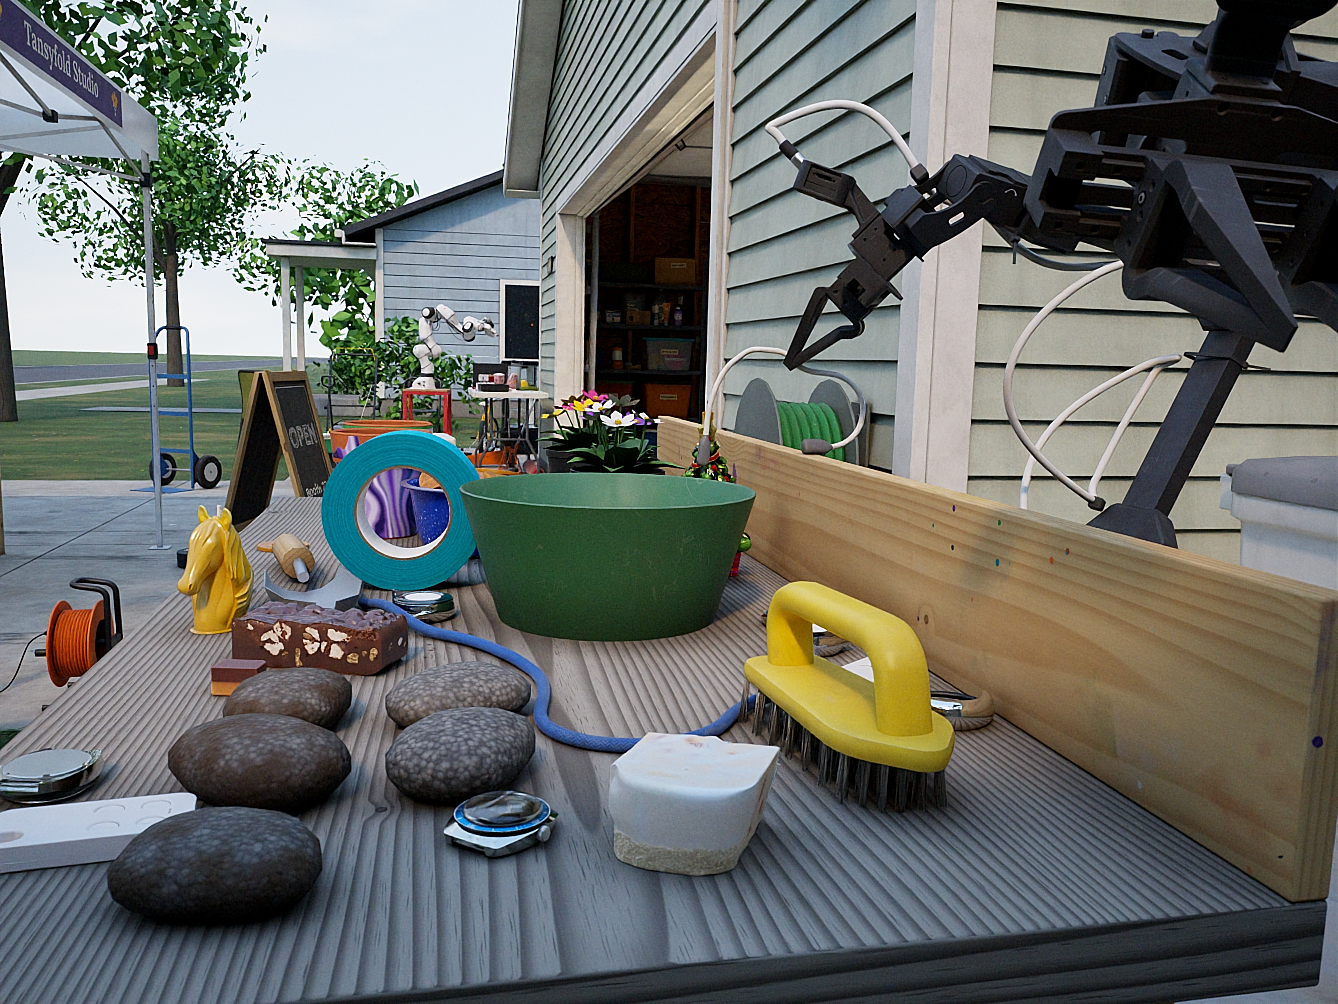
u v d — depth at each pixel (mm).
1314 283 410
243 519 5199
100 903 396
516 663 704
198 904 374
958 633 684
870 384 2422
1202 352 1075
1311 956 424
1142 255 418
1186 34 2202
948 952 388
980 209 906
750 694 666
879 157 2378
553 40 8393
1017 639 614
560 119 8425
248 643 696
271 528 1242
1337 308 393
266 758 465
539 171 9956
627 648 765
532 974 358
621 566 758
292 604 720
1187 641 475
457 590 939
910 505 752
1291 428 2384
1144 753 504
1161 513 1027
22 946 366
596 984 361
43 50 3805
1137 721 509
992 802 510
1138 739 509
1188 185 386
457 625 818
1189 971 412
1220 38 426
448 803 492
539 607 783
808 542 959
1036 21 2130
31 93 3822
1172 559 485
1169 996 412
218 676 634
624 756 451
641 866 434
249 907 376
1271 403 2356
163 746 553
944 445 2191
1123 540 527
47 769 485
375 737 574
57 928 378
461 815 454
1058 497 2280
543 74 8739
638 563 760
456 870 428
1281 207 449
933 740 486
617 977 362
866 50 2444
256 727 487
